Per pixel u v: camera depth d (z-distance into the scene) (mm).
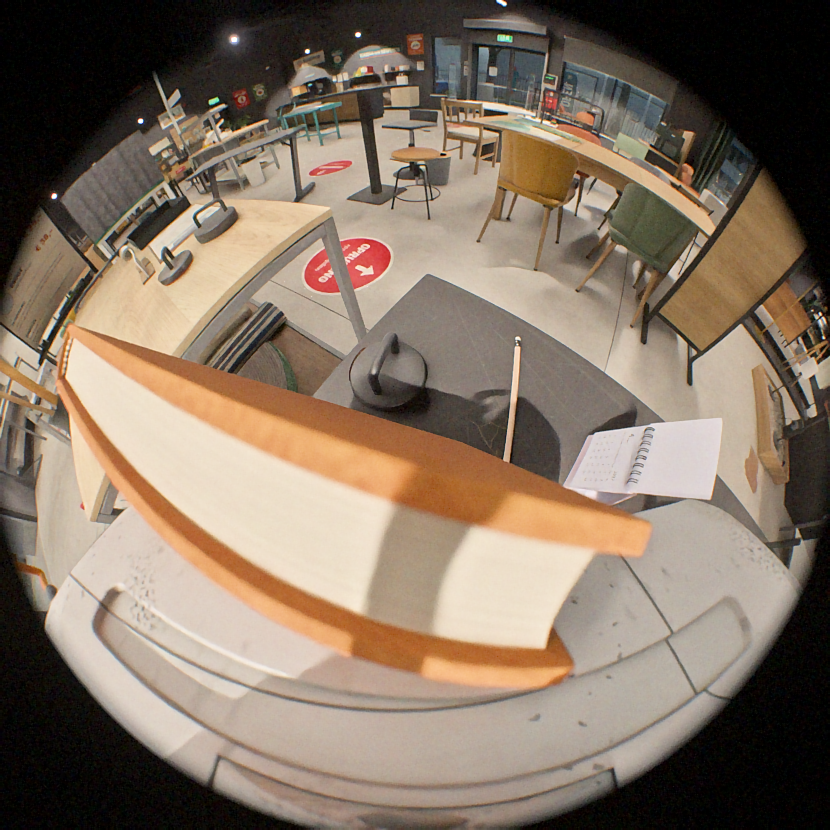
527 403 316
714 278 674
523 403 316
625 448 219
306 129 2894
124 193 921
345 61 2982
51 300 360
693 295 857
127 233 3329
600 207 1864
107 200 787
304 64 3055
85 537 854
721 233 474
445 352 344
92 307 416
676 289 926
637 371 1162
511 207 1503
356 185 1957
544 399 317
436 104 4029
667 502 255
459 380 329
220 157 1361
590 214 1770
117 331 324
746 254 412
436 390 326
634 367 1171
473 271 1415
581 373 328
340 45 2334
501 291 1354
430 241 1531
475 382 328
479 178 1958
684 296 913
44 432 1243
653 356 1195
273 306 1038
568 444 295
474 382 328
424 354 344
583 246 1546
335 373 340
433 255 1475
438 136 2713
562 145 841
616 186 873
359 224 1653
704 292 783
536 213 1700
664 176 954
